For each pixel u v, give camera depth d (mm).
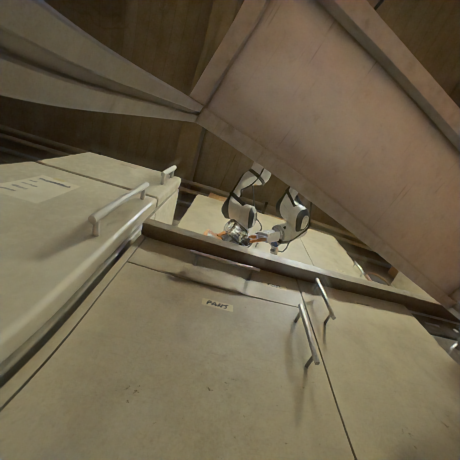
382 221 599
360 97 473
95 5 2221
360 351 511
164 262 593
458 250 643
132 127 2756
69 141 2794
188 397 311
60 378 276
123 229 585
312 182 556
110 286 452
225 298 548
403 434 355
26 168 696
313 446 299
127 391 290
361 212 588
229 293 570
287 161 535
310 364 424
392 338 592
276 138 514
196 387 330
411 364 517
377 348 537
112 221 593
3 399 246
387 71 445
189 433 270
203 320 463
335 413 353
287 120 497
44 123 2692
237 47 404
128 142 2832
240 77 459
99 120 2702
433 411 415
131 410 271
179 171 2693
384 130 502
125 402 277
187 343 400
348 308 669
